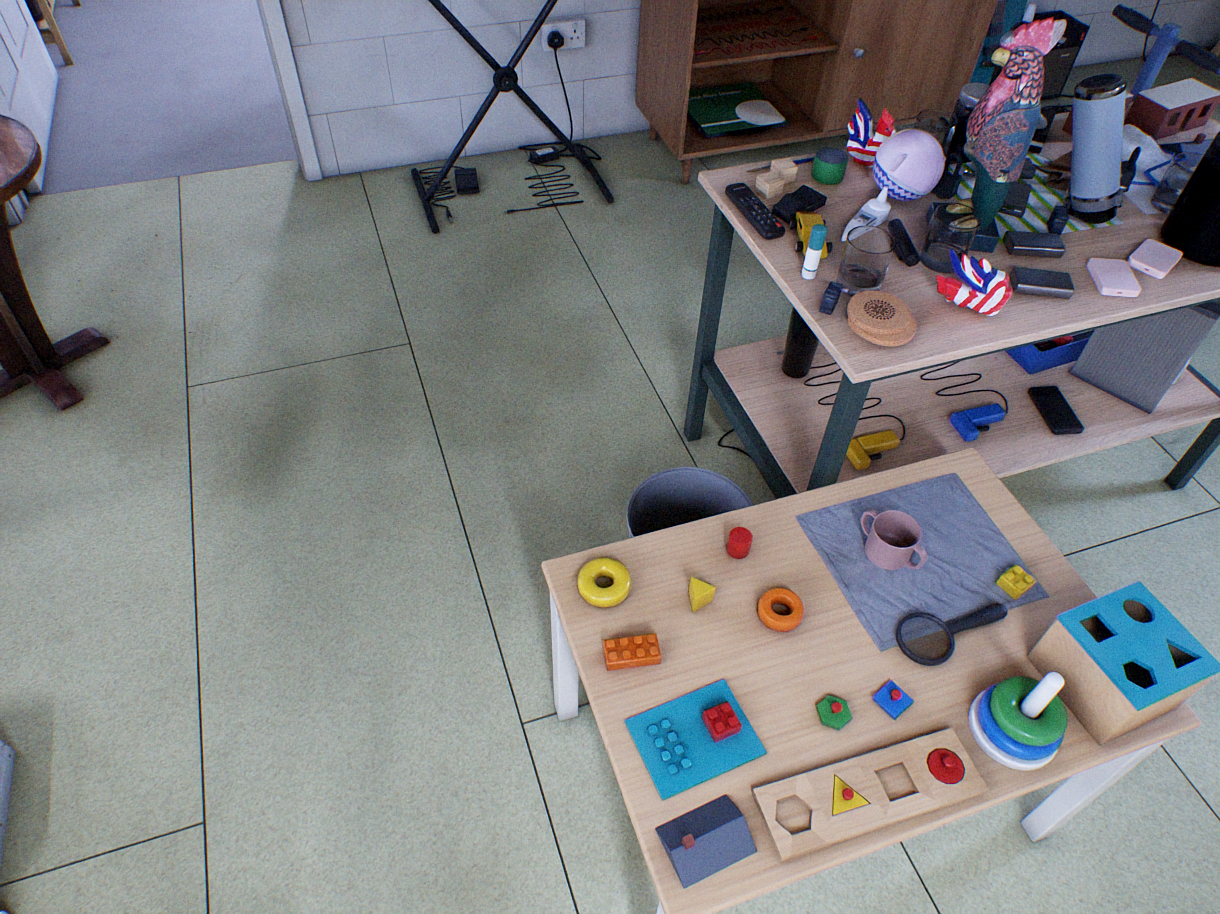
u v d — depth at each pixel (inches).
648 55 117.39
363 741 66.68
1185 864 62.36
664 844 42.99
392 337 97.85
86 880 59.62
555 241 111.03
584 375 94.59
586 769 65.73
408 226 112.32
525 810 63.58
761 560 55.02
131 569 76.42
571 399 92.07
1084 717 47.86
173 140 124.89
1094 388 79.30
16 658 70.46
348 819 62.80
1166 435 91.01
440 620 73.90
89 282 102.85
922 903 60.15
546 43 115.06
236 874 60.14
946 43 116.62
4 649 70.96
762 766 46.17
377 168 121.17
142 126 127.26
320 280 104.34
